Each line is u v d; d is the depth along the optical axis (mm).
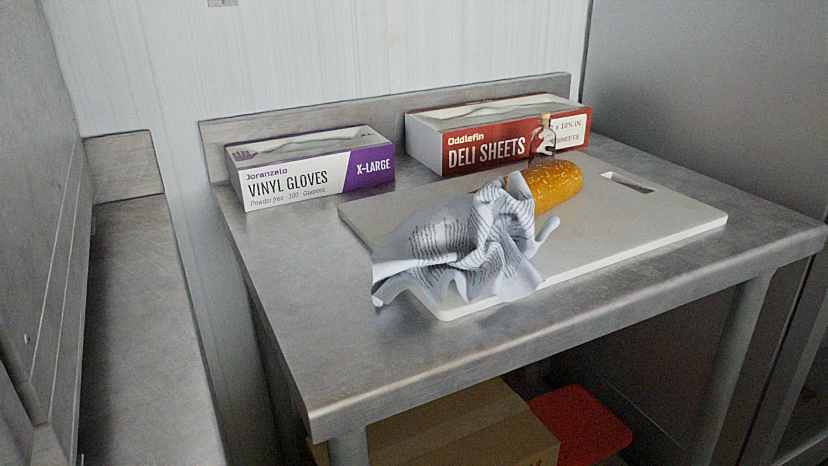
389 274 578
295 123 927
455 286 609
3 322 297
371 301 609
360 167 868
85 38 777
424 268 637
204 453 430
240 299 1058
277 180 816
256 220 790
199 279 1004
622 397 1302
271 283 644
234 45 869
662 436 1208
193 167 918
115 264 687
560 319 577
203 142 873
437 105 1033
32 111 495
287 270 669
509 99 1065
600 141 1070
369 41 963
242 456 1219
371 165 875
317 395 484
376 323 573
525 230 586
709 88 924
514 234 640
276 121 911
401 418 1091
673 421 1169
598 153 1011
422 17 987
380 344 544
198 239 973
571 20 1131
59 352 392
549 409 1235
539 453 1014
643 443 1270
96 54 791
